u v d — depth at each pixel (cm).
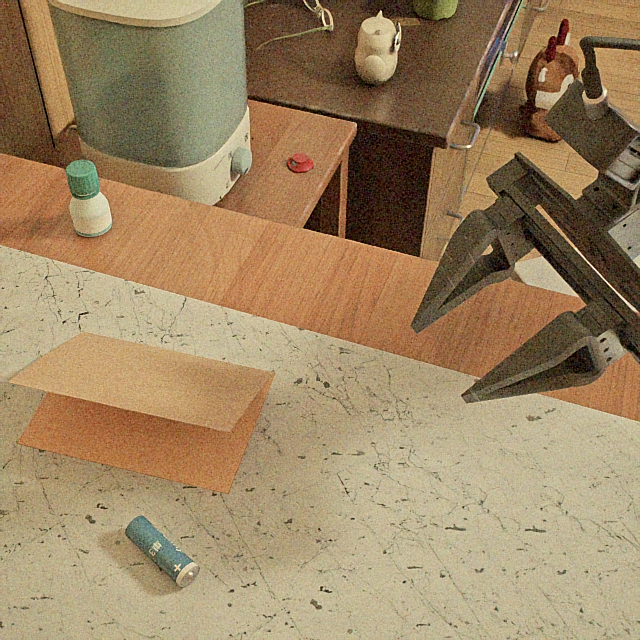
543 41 241.2
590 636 51.6
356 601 52.9
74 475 58.6
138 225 75.8
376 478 58.7
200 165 103.4
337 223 133.2
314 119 123.4
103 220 74.0
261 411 62.4
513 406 63.0
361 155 136.9
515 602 52.9
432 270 72.5
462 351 66.5
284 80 137.8
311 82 137.5
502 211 52.9
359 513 56.9
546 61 198.1
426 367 65.3
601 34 244.1
